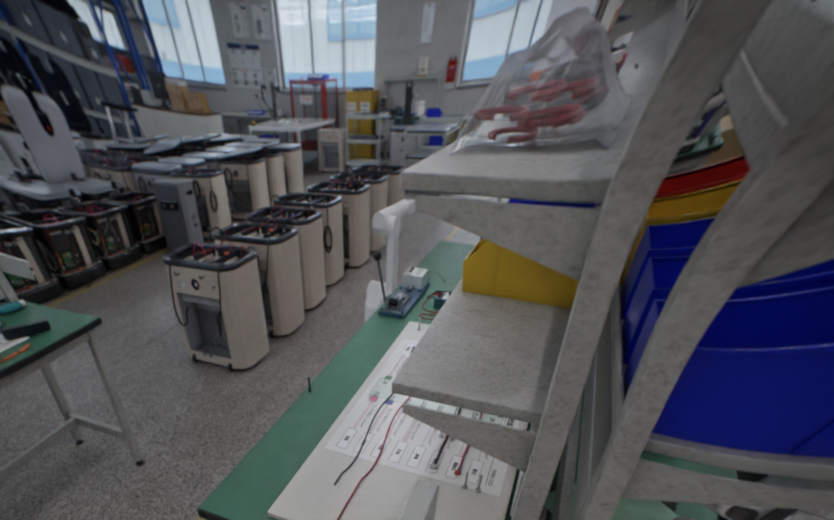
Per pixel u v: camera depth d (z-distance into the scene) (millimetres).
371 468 1229
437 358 804
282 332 3643
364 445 1309
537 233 520
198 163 5892
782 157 429
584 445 888
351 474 1221
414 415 745
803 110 434
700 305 485
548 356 800
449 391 727
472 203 530
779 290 664
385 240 5267
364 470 1231
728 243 456
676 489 630
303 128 8372
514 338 852
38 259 4343
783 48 606
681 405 600
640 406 568
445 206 545
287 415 1456
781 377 550
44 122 5302
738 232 451
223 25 10296
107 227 4881
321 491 1177
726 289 473
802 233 460
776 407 568
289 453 1317
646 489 649
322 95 9507
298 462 1287
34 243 4308
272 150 6691
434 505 627
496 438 707
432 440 1317
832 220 455
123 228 5045
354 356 1723
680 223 909
